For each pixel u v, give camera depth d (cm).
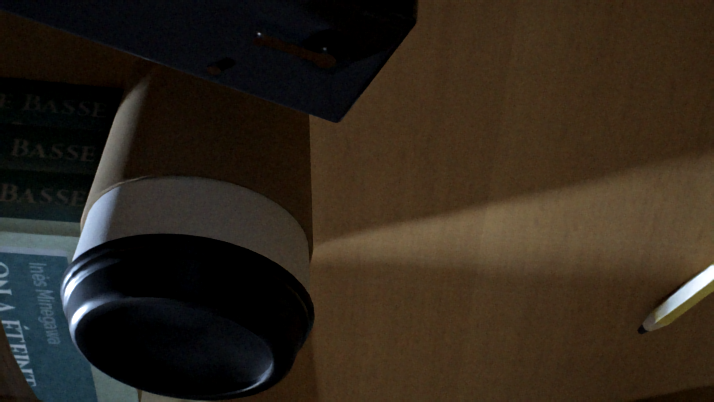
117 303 47.3
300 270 49.1
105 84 57.7
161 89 50.7
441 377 70.8
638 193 60.2
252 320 47.3
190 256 47.0
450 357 69.5
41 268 56.5
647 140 57.9
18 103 57.1
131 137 50.0
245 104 50.4
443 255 64.0
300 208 50.0
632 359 68.6
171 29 41.6
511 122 57.7
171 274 46.9
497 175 60.0
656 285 64.5
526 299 65.9
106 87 57.7
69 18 41.6
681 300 63.9
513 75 55.8
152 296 46.8
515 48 54.8
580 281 64.7
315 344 69.5
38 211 54.6
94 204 49.8
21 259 56.2
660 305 64.8
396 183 60.8
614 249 62.9
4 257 56.2
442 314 67.1
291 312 48.5
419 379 71.0
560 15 53.5
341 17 40.8
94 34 41.9
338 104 43.4
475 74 55.9
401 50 55.3
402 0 41.0
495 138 58.4
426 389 71.6
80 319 48.2
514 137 58.3
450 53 55.2
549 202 61.0
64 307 49.5
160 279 46.8
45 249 55.6
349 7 40.6
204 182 48.5
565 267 64.0
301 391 72.4
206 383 50.9
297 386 72.1
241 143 49.5
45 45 56.3
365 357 70.0
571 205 61.0
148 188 48.5
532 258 63.7
